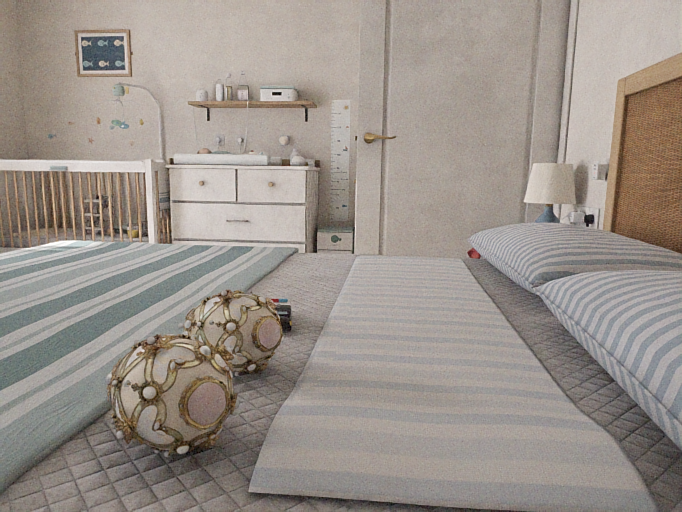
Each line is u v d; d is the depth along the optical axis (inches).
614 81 67.44
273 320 24.13
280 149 149.40
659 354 18.70
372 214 94.11
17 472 16.46
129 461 17.60
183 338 19.16
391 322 33.15
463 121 89.72
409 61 89.02
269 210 132.02
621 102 60.74
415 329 31.80
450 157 90.98
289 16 142.90
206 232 134.86
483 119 89.30
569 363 27.73
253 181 131.21
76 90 153.08
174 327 32.10
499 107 88.68
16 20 151.23
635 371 19.93
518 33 86.37
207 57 147.25
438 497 15.34
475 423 18.69
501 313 36.60
